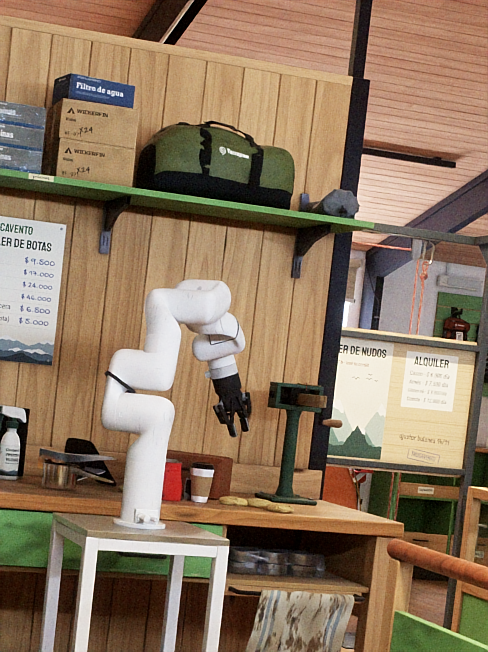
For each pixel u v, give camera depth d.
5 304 4.169
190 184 4.044
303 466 4.486
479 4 6.509
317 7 6.577
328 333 4.468
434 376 6.818
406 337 6.725
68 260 4.217
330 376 4.484
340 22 6.709
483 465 10.228
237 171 4.074
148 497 3.370
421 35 6.813
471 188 8.537
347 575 4.141
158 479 3.380
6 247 4.154
